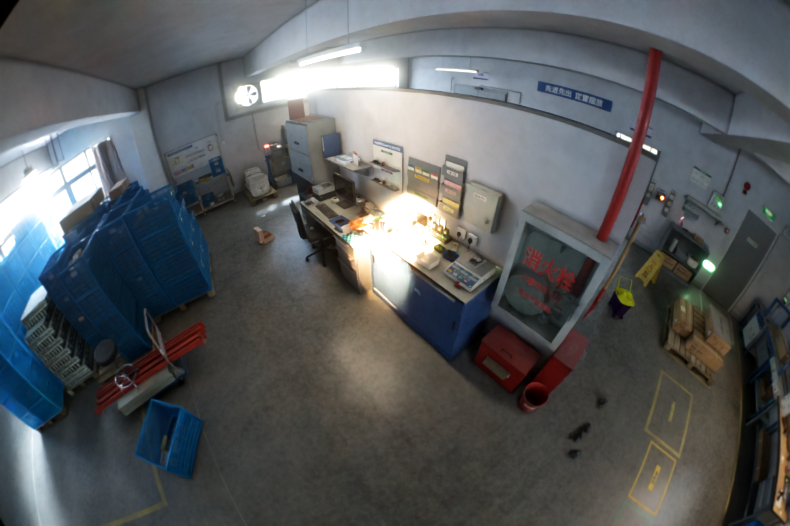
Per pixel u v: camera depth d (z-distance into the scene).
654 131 3.069
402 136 2.422
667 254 3.613
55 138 1.582
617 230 1.316
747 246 2.156
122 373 1.586
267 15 1.726
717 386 1.806
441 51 3.454
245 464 1.662
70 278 1.211
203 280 2.899
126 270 2.084
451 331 2.315
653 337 2.620
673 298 3.158
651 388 2.085
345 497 1.579
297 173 3.891
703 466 1.141
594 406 2.070
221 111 4.359
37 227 1.437
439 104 1.918
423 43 3.585
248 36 2.376
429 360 2.580
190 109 3.829
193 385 2.140
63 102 0.517
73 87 0.593
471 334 2.563
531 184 1.676
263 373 2.372
